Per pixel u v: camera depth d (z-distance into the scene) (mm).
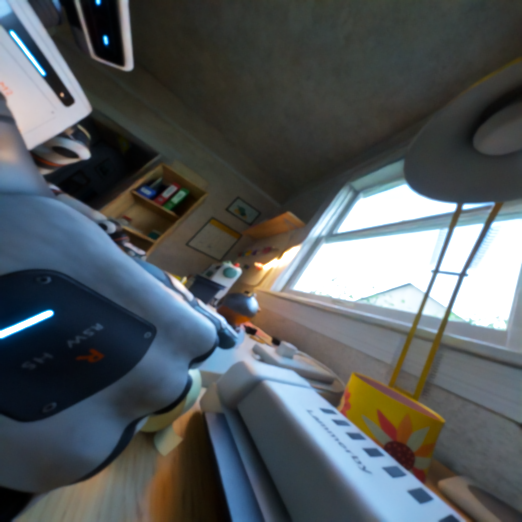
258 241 2001
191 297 92
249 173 2145
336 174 1679
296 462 102
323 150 1686
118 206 1418
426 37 902
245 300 407
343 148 1593
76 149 471
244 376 168
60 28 1361
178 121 1772
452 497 195
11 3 251
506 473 253
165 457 118
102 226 672
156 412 60
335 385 413
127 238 732
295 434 114
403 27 902
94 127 2218
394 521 76
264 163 2136
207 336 75
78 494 86
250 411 142
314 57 1128
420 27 883
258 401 147
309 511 84
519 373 289
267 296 1013
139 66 1612
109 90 1521
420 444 158
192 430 147
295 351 409
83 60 1440
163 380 58
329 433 123
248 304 404
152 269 67
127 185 1584
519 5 745
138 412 54
